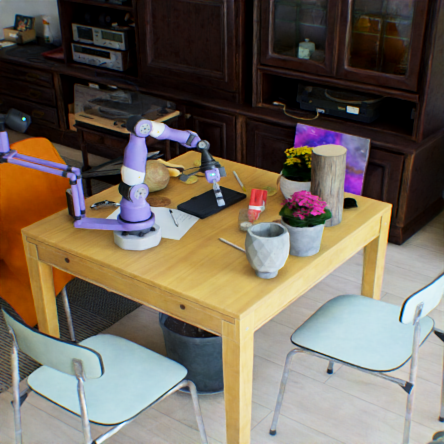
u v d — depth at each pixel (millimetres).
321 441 2724
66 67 4919
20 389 2987
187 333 2907
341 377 3033
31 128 5328
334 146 2587
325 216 2422
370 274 2934
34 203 3269
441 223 4165
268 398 2928
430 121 3756
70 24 4864
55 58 5055
